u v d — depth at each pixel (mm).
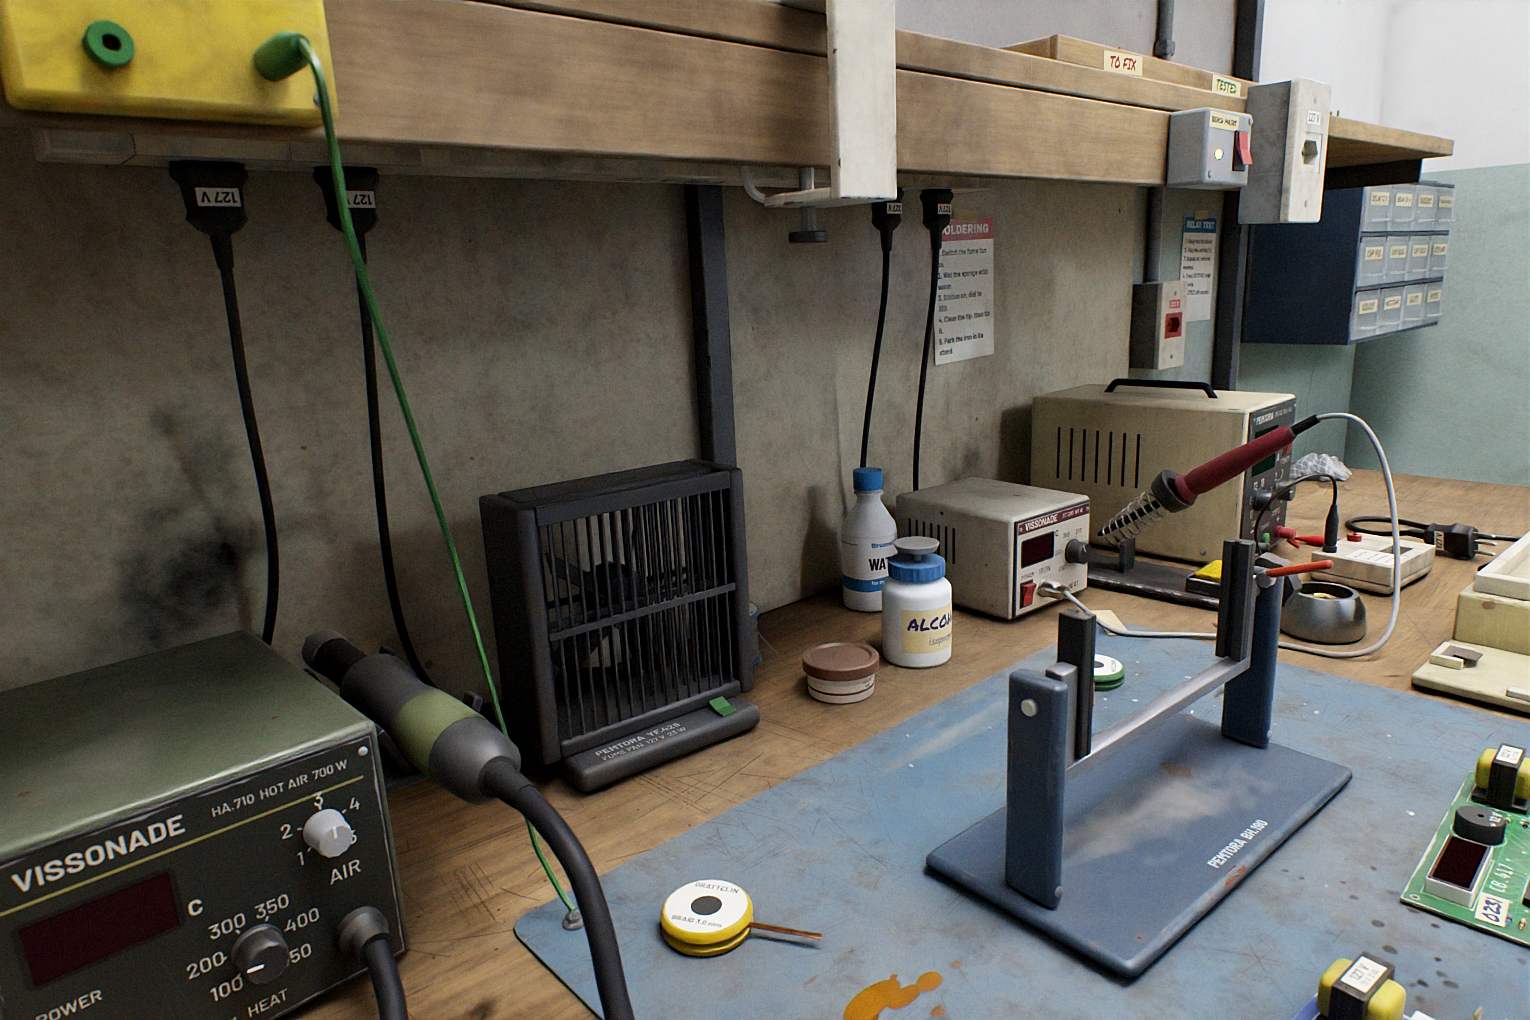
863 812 563
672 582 669
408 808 594
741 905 466
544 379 716
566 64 404
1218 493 955
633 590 619
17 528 519
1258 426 937
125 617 559
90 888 359
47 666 537
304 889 416
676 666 651
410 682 490
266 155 496
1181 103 753
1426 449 1859
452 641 699
